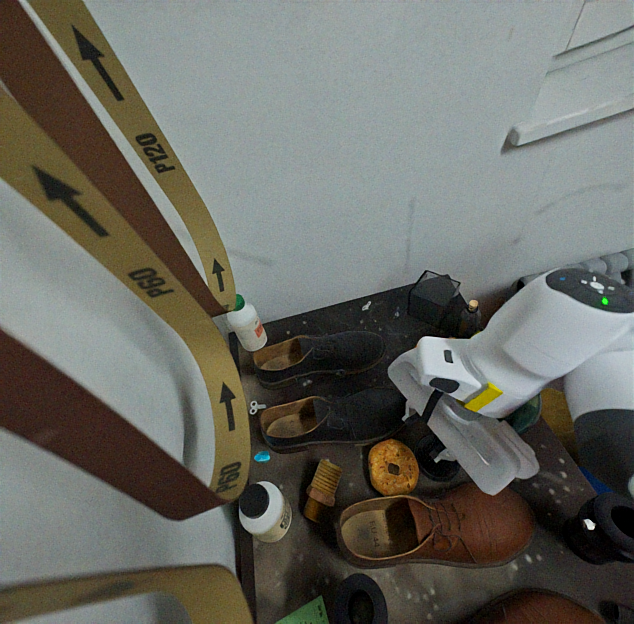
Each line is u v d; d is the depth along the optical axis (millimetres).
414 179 783
